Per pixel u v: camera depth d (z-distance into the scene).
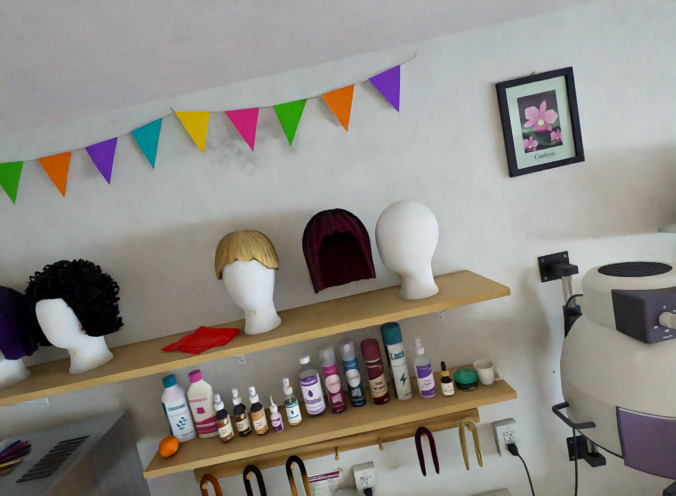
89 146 1.088
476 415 1.201
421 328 1.184
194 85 1.041
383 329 1.061
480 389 1.045
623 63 1.105
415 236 0.926
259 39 0.860
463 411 1.204
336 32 0.912
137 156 1.108
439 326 1.184
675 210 1.157
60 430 1.093
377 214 1.141
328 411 1.104
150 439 1.208
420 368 1.045
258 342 0.909
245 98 1.095
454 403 1.007
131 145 1.104
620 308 0.805
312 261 0.952
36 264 1.138
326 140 1.113
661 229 1.149
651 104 1.120
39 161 1.090
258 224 1.137
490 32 1.088
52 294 0.926
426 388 1.050
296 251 1.149
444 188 1.136
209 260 1.146
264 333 0.970
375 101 1.103
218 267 0.948
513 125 1.110
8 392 0.950
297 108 1.085
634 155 1.136
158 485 1.227
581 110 1.117
